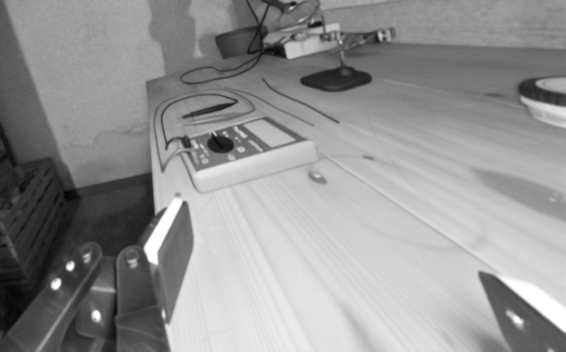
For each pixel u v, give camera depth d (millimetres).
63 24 1219
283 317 115
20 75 1294
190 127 344
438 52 339
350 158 199
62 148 1344
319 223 154
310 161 200
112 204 1249
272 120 255
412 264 120
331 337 104
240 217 175
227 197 197
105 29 1200
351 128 235
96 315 60
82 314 62
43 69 1273
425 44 381
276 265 138
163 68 1204
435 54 336
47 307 54
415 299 107
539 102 173
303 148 200
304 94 337
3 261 893
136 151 1299
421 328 99
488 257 114
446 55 324
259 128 247
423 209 143
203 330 119
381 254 128
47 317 51
